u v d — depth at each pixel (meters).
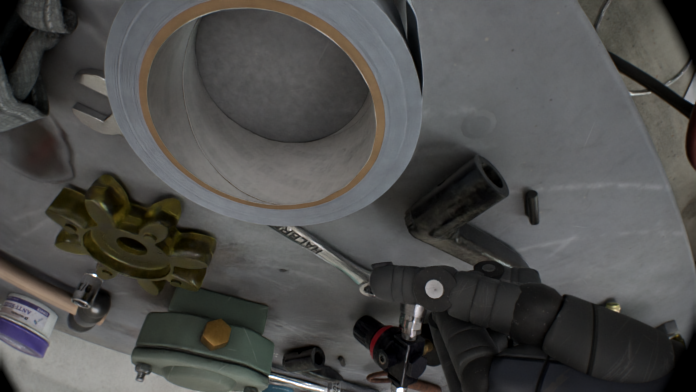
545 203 0.199
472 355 0.108
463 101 0.152
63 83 0.151
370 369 0.472
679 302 0.305
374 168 0.125
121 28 0.089
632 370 0.078
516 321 0.103
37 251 0.279
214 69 0.146
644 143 0.161
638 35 0.893
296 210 0.146
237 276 0.284
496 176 0.172
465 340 0.115
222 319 0.294
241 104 0.159
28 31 0.124
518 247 0.234
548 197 0.195
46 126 0.170
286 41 0.135
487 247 0.208
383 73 0.097
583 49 0.128
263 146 0.167
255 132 0.171
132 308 0.357
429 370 0.467
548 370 0.091
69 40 0.134
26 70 0.116
